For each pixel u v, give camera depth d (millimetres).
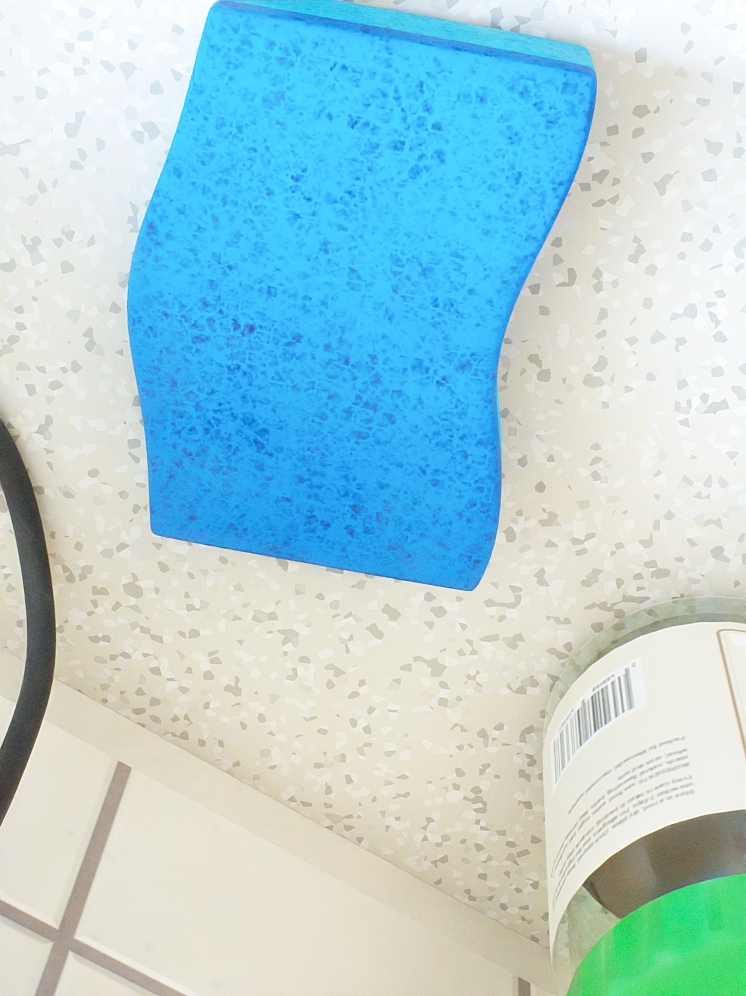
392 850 352
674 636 299
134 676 335
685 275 284
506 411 299
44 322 298
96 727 337
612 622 319
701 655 291
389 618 323
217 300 264
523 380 296
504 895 356
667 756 268
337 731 338
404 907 352
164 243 260
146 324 268
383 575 287
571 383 296
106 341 299
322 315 264
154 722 340
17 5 270
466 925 356
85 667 335
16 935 283
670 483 304
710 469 302
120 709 340
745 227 279
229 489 281
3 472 307
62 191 286
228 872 329
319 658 329
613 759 277
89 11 270
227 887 326
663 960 231
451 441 273
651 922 238
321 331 265
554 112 245
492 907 358
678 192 277
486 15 265
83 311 296
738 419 296
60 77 276
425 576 287
